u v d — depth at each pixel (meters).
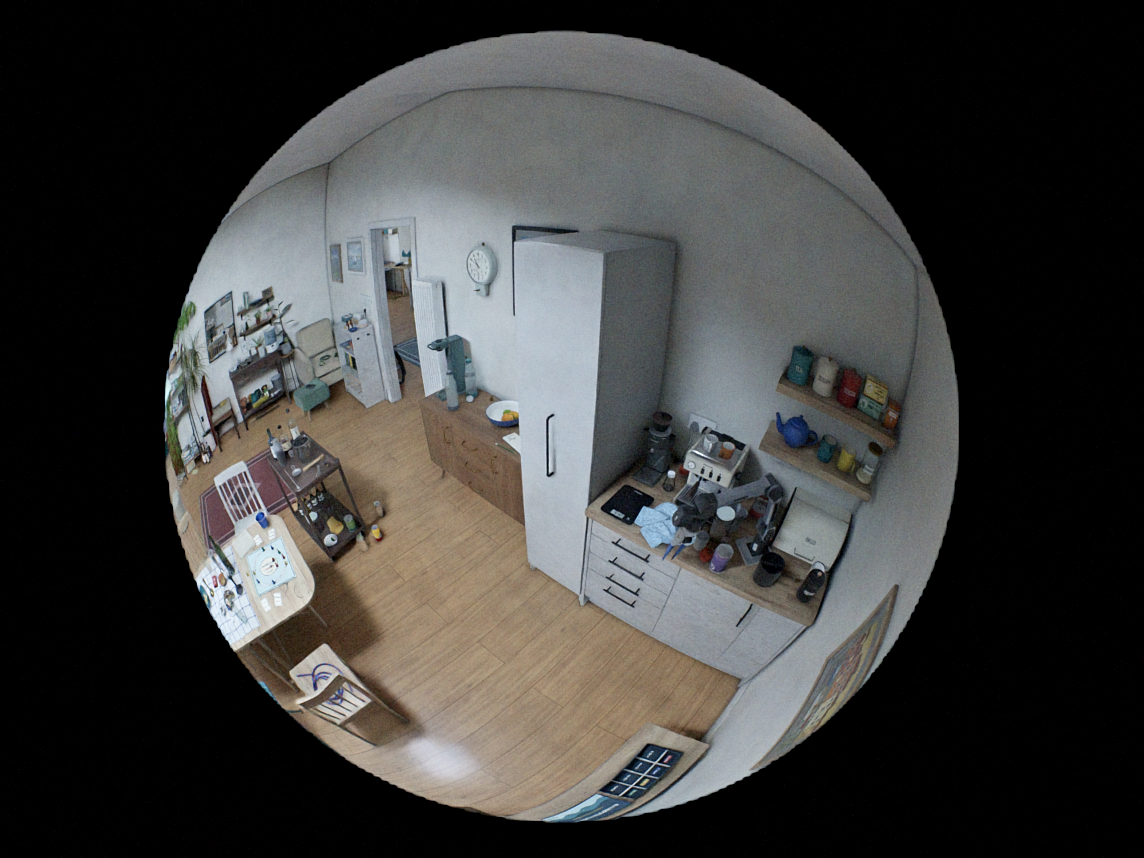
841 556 1.409
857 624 0.707
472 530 2.881
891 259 0.902
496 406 2.742
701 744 1.130
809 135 0.445
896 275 0.922
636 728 1.606
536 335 1.619
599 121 1.484
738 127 0.991
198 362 2.952
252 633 1.103
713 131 1.182
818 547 1.446
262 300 3.570
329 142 2.203
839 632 0.835
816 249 1.193
